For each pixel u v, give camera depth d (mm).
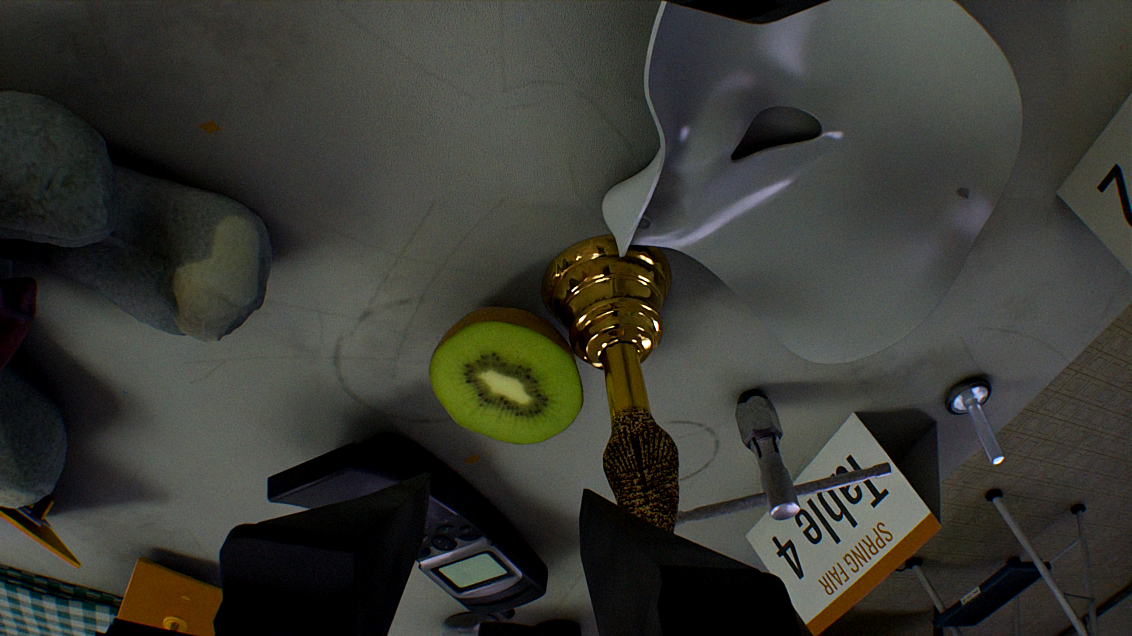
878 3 255
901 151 294
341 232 310
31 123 206
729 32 260
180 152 276
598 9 262
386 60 265
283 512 431
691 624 163
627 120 292
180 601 455
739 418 395
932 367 410
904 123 286
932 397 428
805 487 363
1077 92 301
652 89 250
